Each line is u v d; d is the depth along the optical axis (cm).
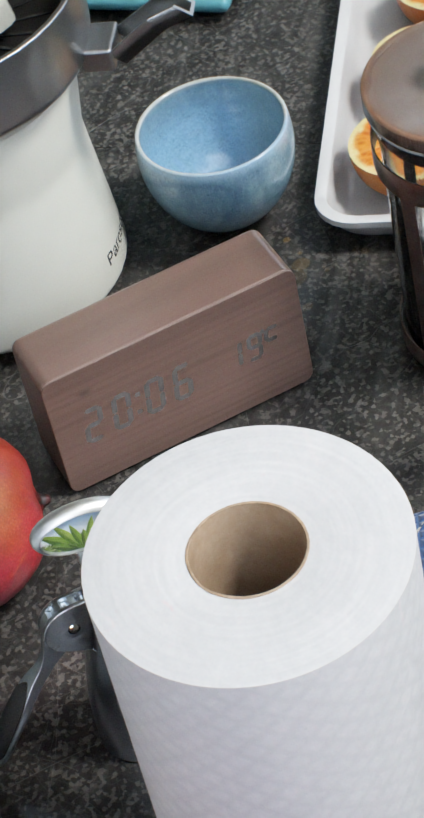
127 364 112.8
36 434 120.4
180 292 114.1
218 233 129.2
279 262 114.5
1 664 109.9
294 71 138.4
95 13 146.2
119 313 113.8
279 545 84.8
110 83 140.7
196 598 80.7
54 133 116.9
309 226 128.3
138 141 125.6
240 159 130.9
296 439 85.2
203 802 83.9
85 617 98.7
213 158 131.1
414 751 84.7
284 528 83.8
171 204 125.2
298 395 119.1
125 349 112.1
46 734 106.5
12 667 109.7
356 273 124.9
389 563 80.3
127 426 115.5
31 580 113.3
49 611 98.6
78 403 112.9
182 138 130.3
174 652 79.1
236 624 79.5
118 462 116.8
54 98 113.5
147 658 79.2
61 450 114.4
